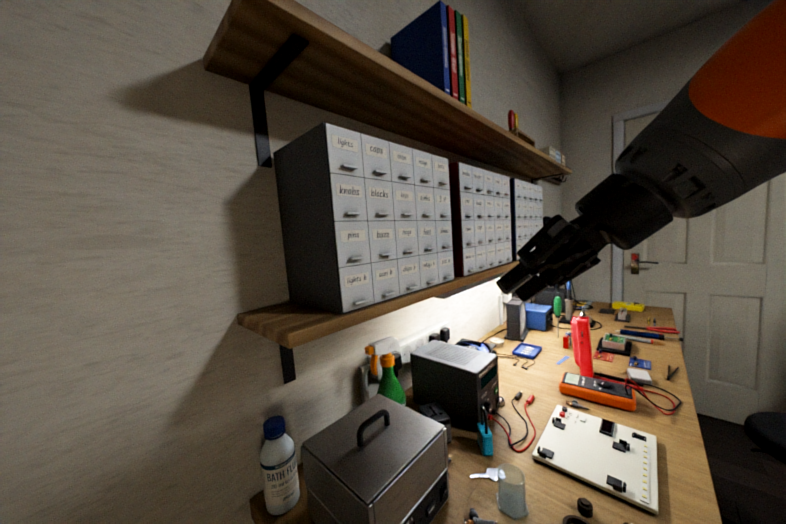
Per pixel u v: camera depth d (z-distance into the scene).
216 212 0.452
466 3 1.039
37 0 0.318
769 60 0.208
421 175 0.556
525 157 1.121
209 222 0.445
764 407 1.614
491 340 1.076
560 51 1.795
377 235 0.468
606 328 1.165
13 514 0.311
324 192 0.410
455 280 0.648
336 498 0.376
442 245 0.616
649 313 1.311
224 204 0.460
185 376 0.425
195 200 0.431
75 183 0.341
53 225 0.329
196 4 0.428
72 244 0.340
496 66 1.246
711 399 1.757
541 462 0.526
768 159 0.221
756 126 0.214
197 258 0.434
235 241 0.473
